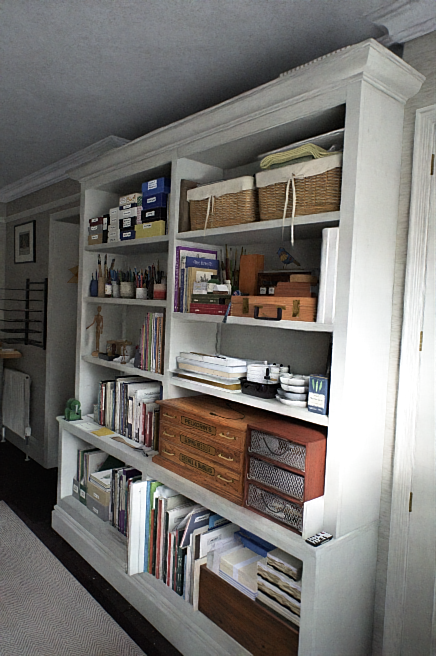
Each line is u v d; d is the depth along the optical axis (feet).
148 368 7.723
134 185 8.991
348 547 5.080
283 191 5.528
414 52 5.128
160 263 9.092
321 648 4.875
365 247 4.916
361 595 5.318
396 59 4.644
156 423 7.524
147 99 7.745
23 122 9.022
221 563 5.942
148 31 5.780
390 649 5.278
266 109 5.590
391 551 5.251
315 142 5.328
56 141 10.050
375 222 5.007
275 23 5.504
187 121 6.459
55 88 7.482
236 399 6.066
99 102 7.946
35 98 7.896
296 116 5.306
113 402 8.549
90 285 9.303
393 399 5.312
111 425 8.605
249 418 6.119
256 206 6.148
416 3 4.868
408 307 5.114
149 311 9.381
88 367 9.608
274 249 6.894
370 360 5.120
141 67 6.685
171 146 7.054
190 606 6.251
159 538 6.779
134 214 8.009
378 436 5.331
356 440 5.045
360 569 5.268
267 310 5.679
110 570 7.728
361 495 5.181
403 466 5.167
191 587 6.248
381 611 5.423
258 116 5.715
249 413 6.399
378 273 5.110
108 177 8.570
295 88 5.122
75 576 7.868
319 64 4.798
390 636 5.275
